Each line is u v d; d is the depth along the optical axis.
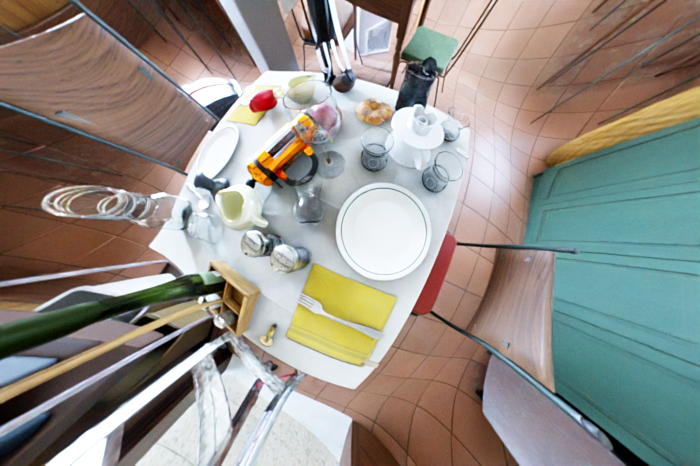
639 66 1.241
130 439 0.645
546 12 1.369
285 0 0.180
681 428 0.574
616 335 0.628
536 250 0.279
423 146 0.277
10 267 1.099
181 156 0.480
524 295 0.275
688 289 0.614
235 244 0.336
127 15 1.383
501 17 1.397
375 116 0.342
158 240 0.342
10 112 1.272
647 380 0.597
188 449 0.895
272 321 0.313
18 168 1.213
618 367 0.617
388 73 1.296
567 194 0.876
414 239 0.323
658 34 1.269
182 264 0.331
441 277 0.599
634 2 1.320
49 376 0.125
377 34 1.171
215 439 0.457
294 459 0.861
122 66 0.381
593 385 0.631
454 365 0.922
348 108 0.376
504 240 1.059
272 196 0.348
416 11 1.466
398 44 0.655
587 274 0.699
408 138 0.279
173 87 0.415
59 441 0.655
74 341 0.535
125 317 0.823
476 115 1.227
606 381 0.621
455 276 1.039
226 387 0.924
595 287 0.677
